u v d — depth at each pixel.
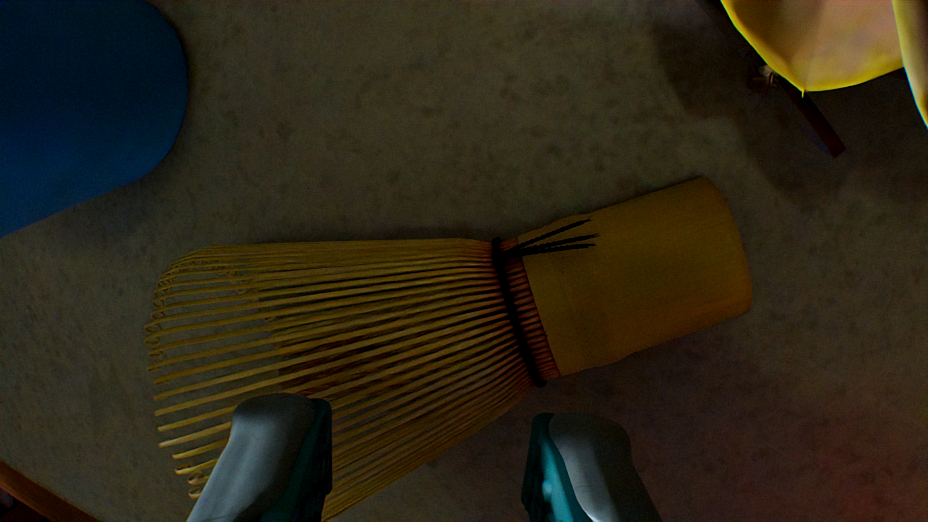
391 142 0.157
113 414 0.197
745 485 0.156
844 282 0.141
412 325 0.129
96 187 0.144
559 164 0.150
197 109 0.166
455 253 0.128
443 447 0.130
